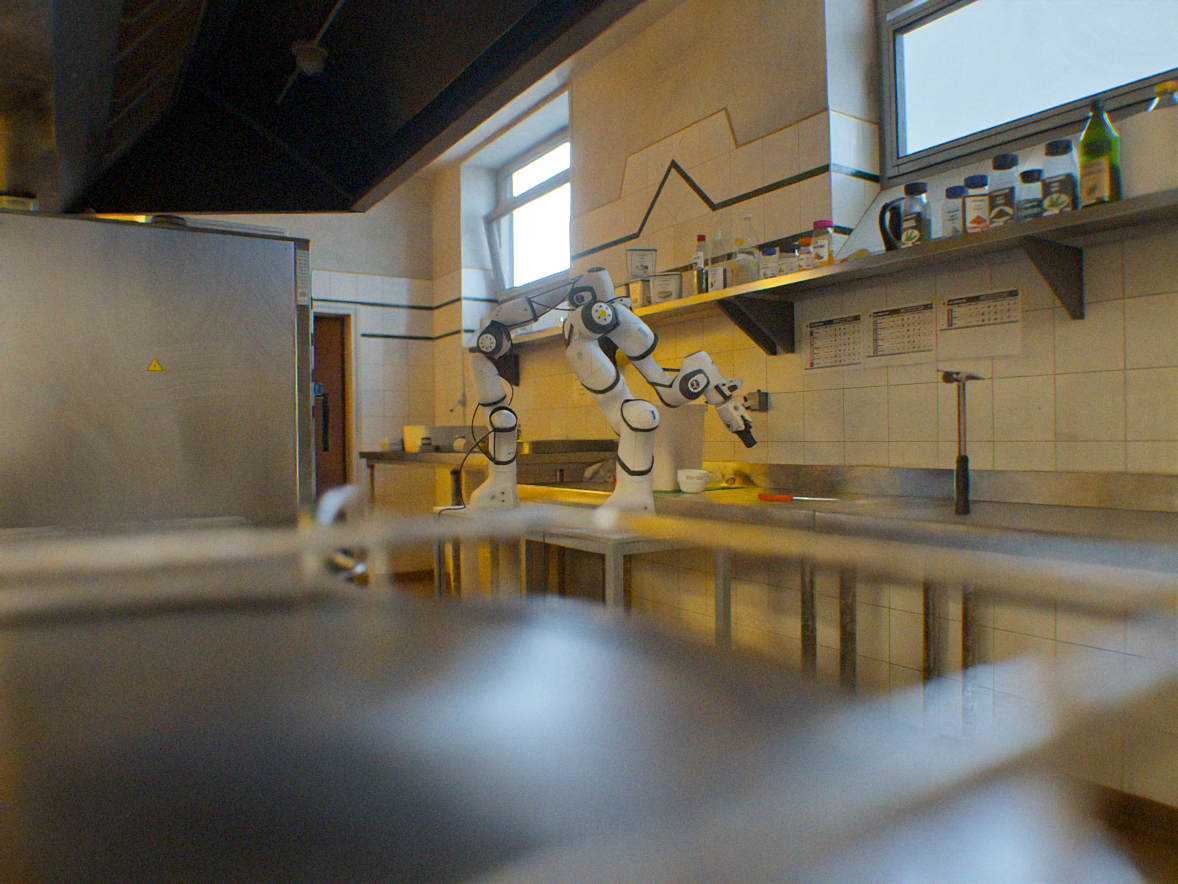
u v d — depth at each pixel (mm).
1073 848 168
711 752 263
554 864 103
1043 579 343
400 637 410
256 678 330
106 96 2106
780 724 289
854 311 3018
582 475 4624
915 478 2765
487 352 3141
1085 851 204
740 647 411
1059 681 167
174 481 2349
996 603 2563
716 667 354
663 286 3540
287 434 2525
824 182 3124
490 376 3210
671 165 3908
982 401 2595
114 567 460
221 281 2419
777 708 301
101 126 2294
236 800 217
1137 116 1881
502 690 319
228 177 3125
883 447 2921
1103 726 164
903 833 127
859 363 2998
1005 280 2521
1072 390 2353
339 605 510
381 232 6213
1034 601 2457
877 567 417
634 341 2534
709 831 113
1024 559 354
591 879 101
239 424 2448
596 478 4019
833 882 118
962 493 2151
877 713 309
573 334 2499
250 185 3170
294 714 286
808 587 2341
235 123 3137
